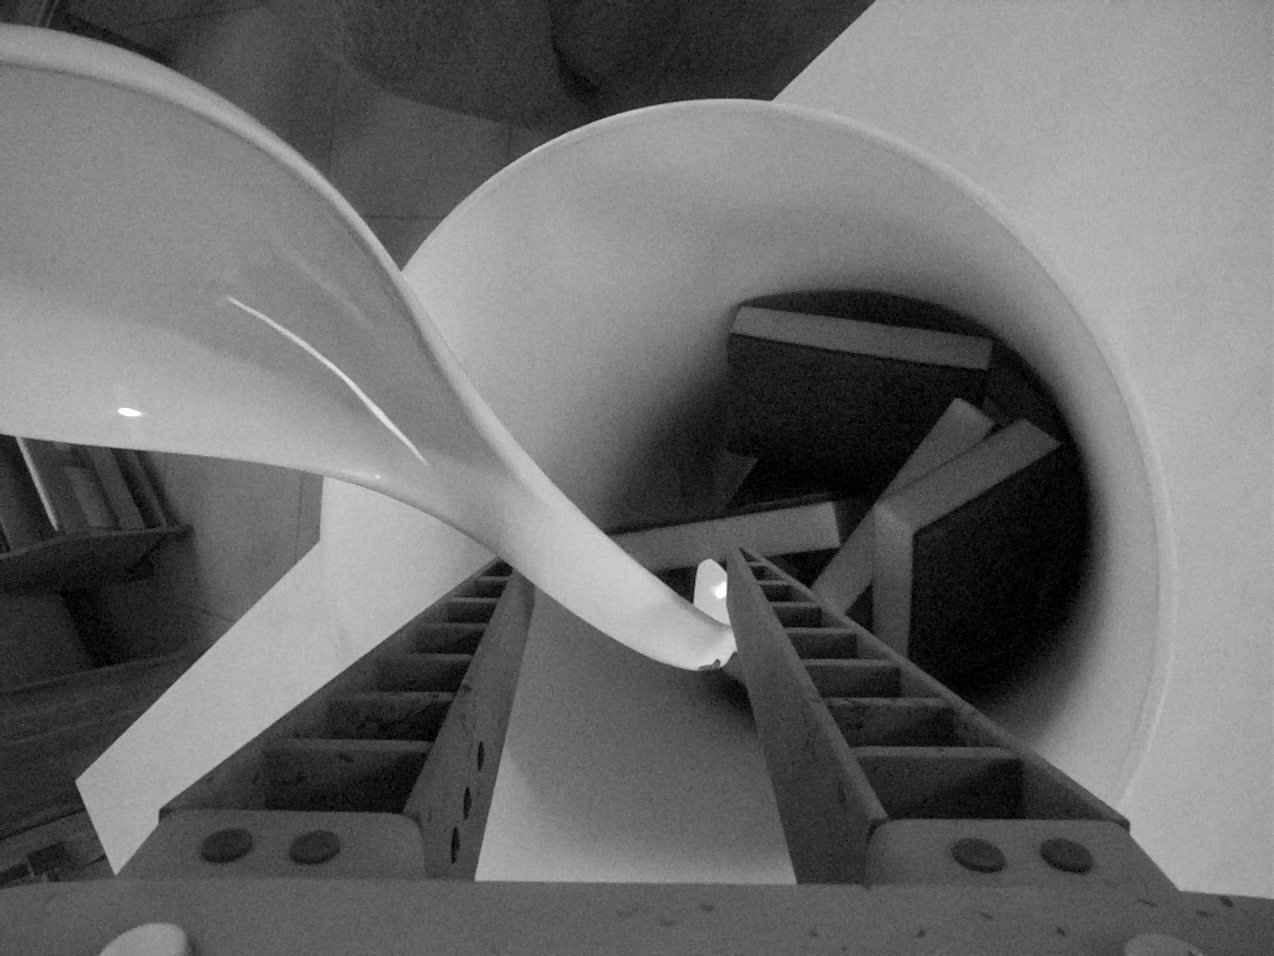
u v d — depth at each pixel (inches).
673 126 9.89
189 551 74.12
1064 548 18.54
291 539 68.63
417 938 2.41
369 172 64.20
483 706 5.08
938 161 8.42
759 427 17.07
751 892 2.61
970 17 19.19
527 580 7.50
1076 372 8.74
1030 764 4.00
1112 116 18.01
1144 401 17.88
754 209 12.01
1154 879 3.16
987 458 13.36
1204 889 17.58
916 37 19.72
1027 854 3.29
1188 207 17.45
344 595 12.29
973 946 2.41
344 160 65.27
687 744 15.62
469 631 5.75
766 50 35.23
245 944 2.38
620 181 11.02
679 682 17.30
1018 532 13.88
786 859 12.39
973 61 19.19
